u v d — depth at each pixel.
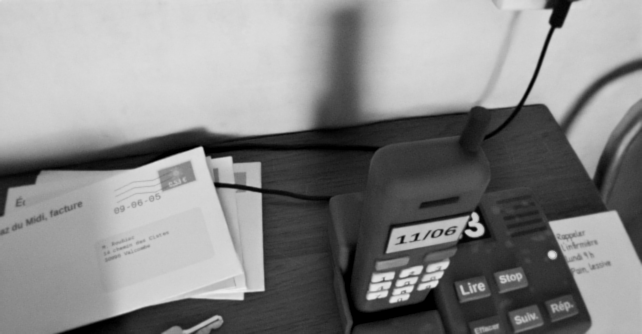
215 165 0.358
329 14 0.313
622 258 0.316
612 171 0.386
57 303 0.287
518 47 0.367
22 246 0.307
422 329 0.256
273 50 0.330
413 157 0.170
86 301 0.289
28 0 0.252
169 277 0.300
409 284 0.241
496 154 0.390
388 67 0.363
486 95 0.411
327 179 0.372
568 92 0.427
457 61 0.370
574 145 0.511
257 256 0.323
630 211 0.736
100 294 0.292
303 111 0.387
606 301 0.294
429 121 0.412
